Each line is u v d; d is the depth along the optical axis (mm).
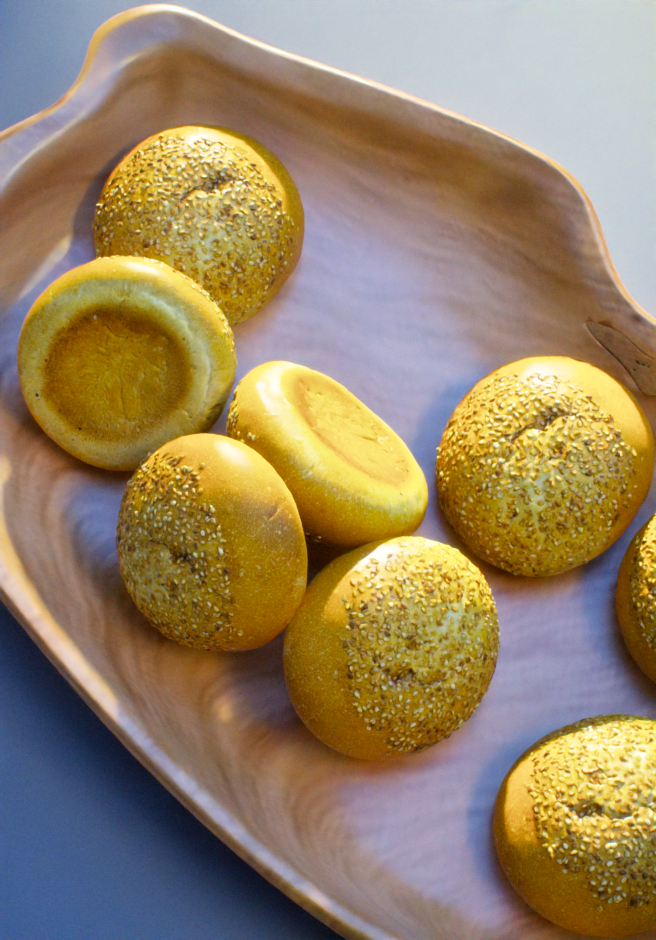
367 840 810
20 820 824
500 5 927
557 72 918
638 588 809
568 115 912
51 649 791
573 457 812
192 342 812
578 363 835
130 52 867
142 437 828
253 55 865
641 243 896
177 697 815
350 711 782
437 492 851
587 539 816
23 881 817
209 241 841
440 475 835
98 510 846
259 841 772
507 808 794
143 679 811
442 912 801
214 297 844
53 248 874
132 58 867
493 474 816
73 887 817
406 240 878
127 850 821
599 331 842
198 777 783
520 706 827
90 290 815
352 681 778
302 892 766
